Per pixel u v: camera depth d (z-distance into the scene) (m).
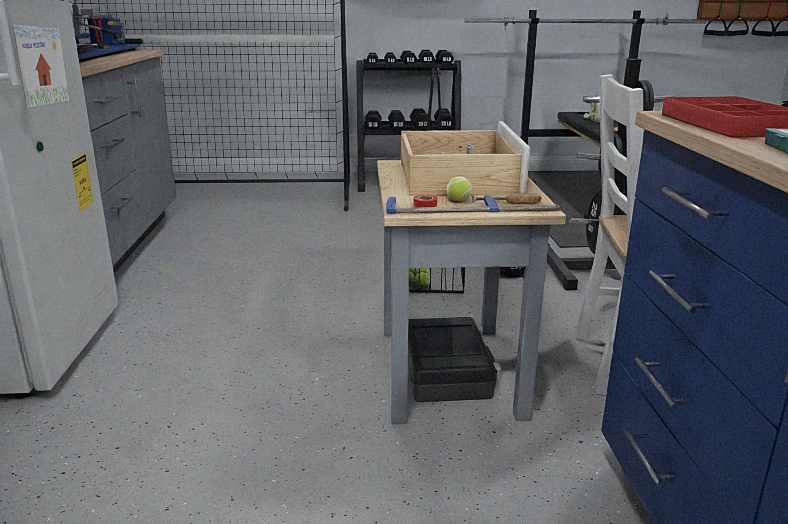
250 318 2.474
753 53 4.443
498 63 4.382
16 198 1.753
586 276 2.868
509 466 1.693
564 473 1.669
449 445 1.772
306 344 2.289
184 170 4.523
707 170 1.135
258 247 3.186
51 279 1.944
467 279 2.831
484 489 1.613
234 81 4.338
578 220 2.855
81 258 2.155
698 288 1.171
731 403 1.072
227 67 4.303
